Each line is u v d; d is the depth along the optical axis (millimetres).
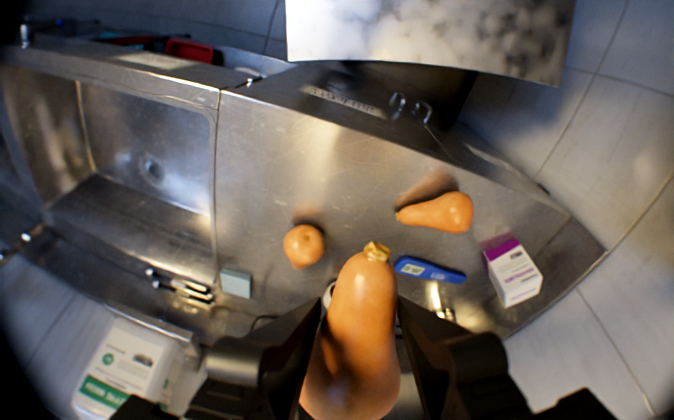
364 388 93
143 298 456
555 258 430
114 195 531
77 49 239
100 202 486
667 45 224
